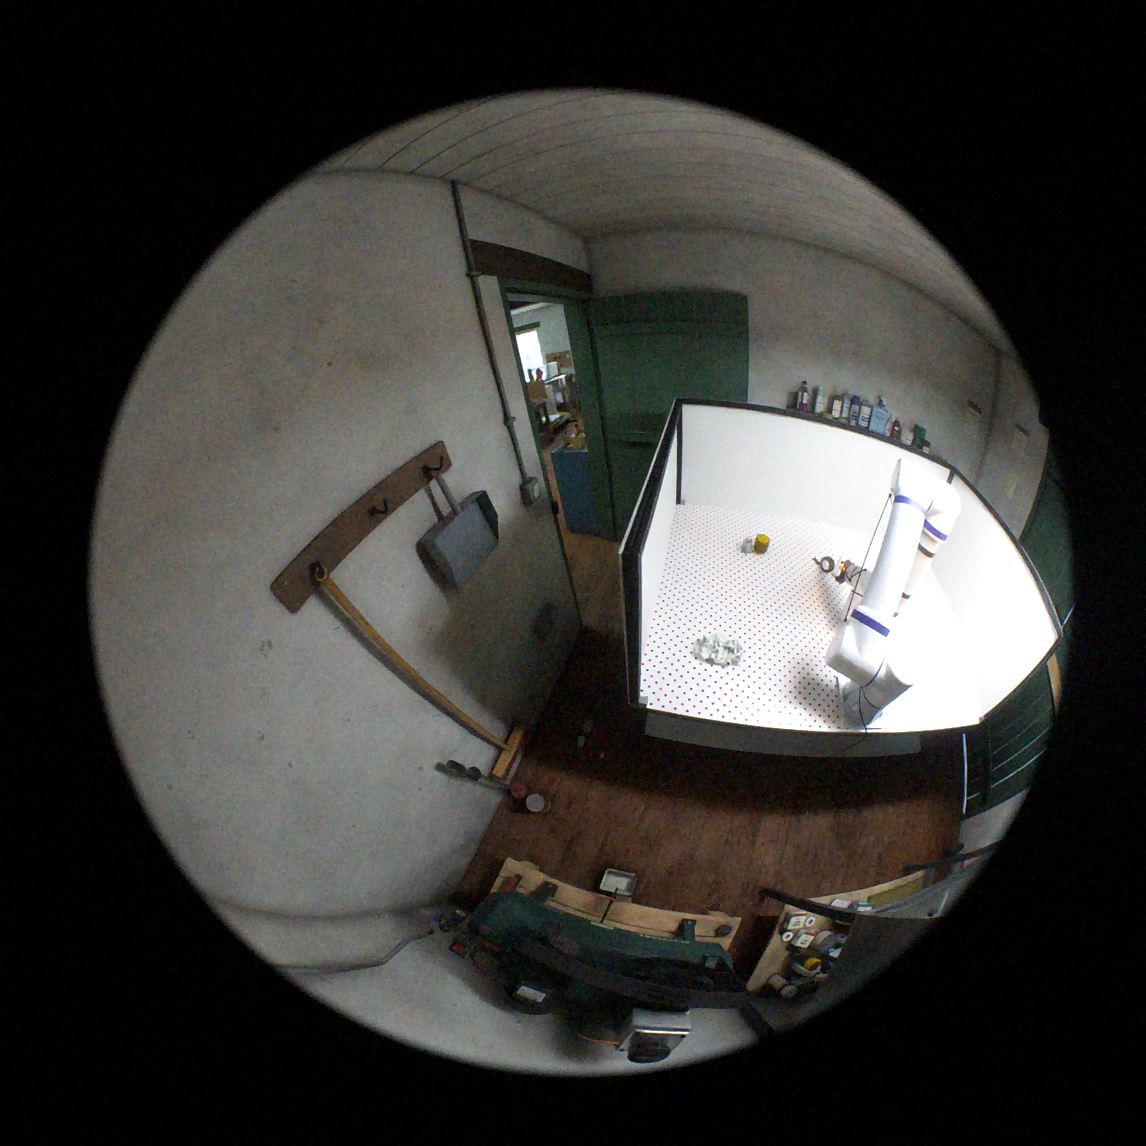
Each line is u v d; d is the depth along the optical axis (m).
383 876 0.562
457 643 0.979
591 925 0.590
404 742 0.760
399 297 0.439
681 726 1.344
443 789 0.931
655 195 0.503
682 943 0.473
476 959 0.452
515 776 1.473
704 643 1.040
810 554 1.292
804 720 0.767
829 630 0.975
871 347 0.852
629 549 0.503
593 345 1.622
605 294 1.381
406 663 0.700
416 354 0.575
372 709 0.651
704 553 1.419
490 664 1.182
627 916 0.754
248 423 0.256
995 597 0.403
